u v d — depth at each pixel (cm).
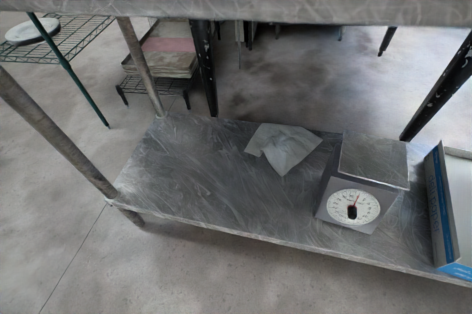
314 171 81.2
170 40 158.7
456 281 59.8
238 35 151.1
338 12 19.0
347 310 78.7
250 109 143.2
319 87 151.6
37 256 97.2
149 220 103.6
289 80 158.3
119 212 107.0
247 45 186.7
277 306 80.8
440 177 68.9
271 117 137.7
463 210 64.6
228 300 83.0
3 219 108.9
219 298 83.5
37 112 50.2
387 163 55.2
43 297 87.7
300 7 19.4
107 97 160.8
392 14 18.2
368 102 140.0
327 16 19.6
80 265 93.8
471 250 58.4
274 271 87.7
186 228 100.3
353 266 86.8
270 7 19.9
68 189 116.6
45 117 52.1
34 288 89.8
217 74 168.2
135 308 83.4
